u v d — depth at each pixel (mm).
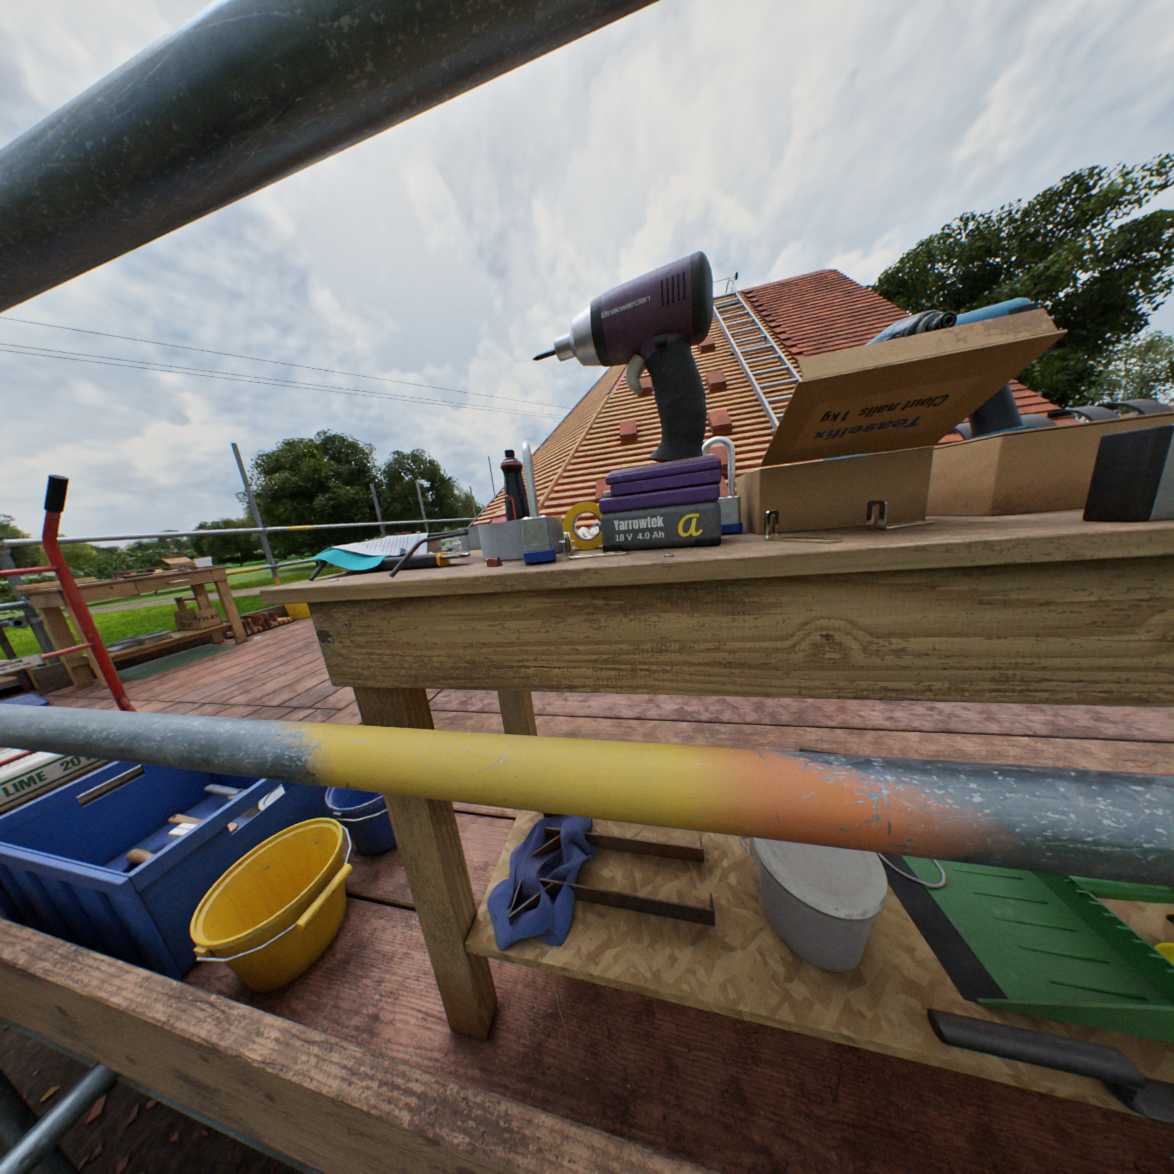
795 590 236
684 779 189
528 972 577
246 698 1790
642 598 262
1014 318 205
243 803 715
